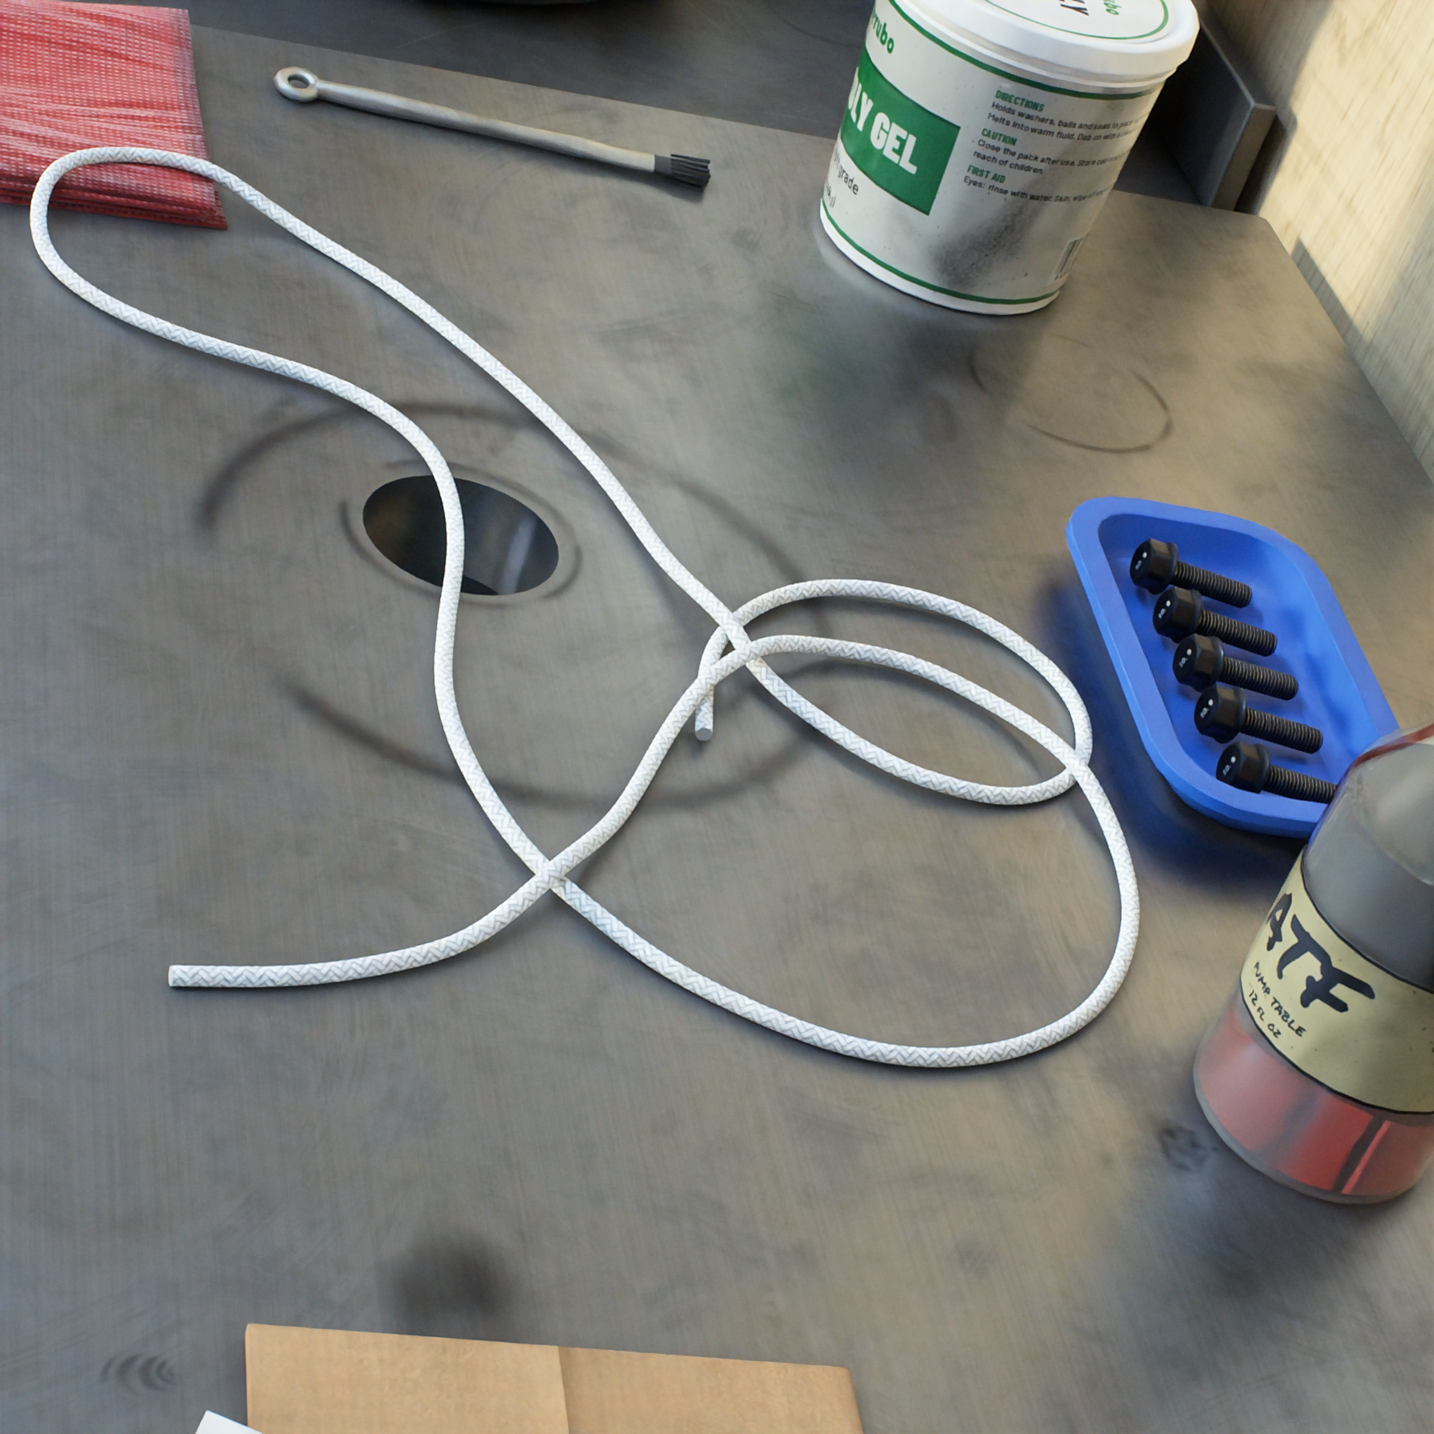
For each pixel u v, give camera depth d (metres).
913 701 0.839
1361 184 1.129
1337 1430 0.665
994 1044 0.727
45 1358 0.580
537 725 0.781
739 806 0.779
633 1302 0.635
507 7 1.167
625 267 0.988
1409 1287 0.708
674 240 1.013
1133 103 0.993
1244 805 0.814
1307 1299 0.695
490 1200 0.646
